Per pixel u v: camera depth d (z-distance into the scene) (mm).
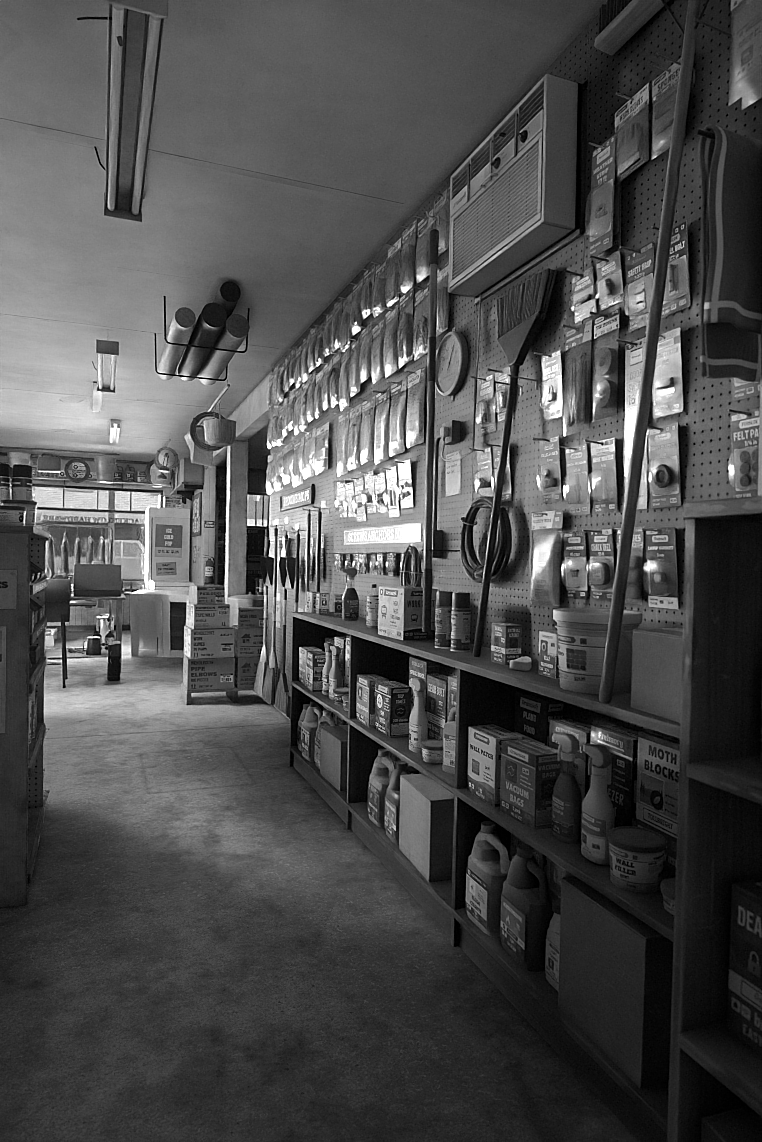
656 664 1476
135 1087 1630
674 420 1779
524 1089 1649
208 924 2370
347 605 3602
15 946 2208
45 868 2765
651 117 1864
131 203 2936
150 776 3957
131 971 2090
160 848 2981
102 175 3040
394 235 3514
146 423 8722
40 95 2512
